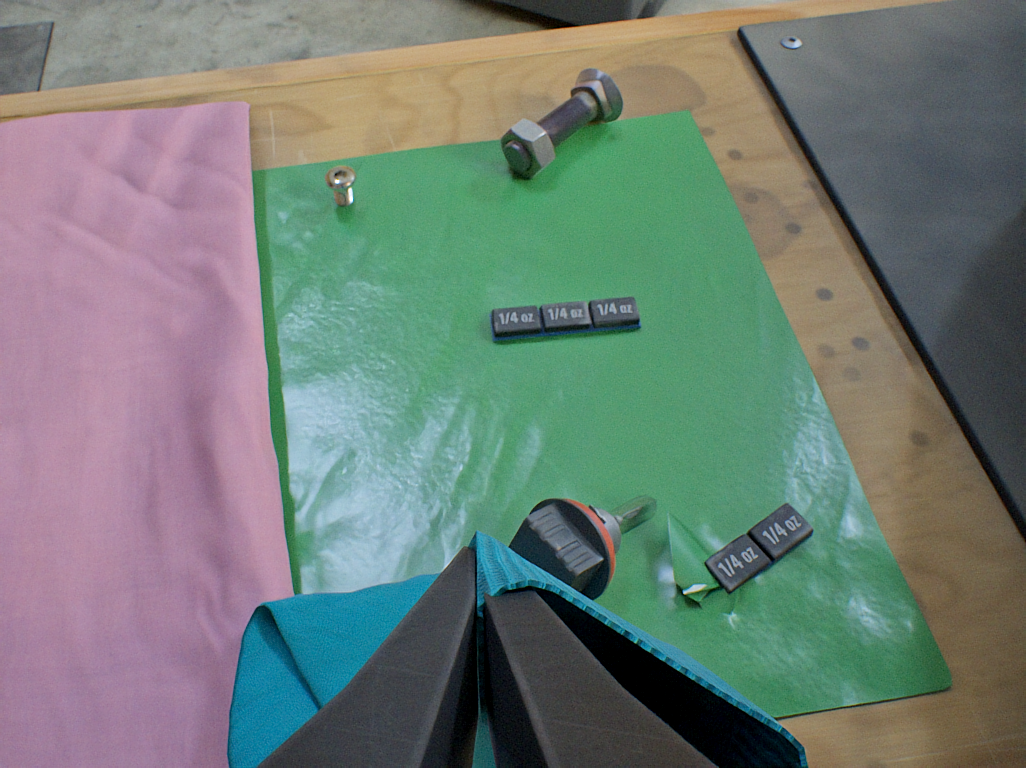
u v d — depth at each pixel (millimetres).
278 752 76
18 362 324
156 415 308
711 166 388
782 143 396
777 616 269
